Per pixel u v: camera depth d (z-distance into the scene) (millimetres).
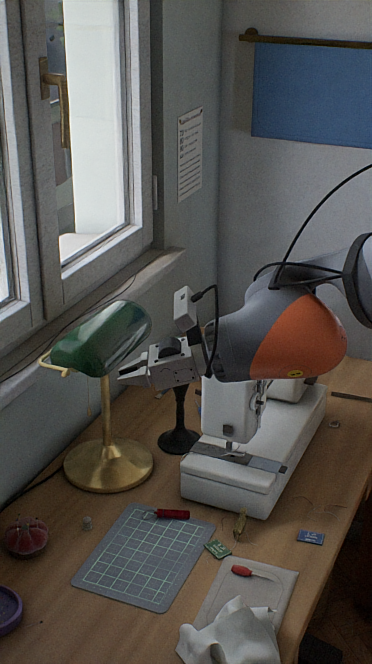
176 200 2097
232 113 2243
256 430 1546
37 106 1480
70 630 1331
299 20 2076
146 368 1294
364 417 1893
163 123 1950
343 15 2029
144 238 1997
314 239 2292
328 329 1221
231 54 2180
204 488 1586
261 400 1511
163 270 1991
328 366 1252
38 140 1502
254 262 2394
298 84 2079
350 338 2367
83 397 1836
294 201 2271
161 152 1982
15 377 1518
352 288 1152
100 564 1462
